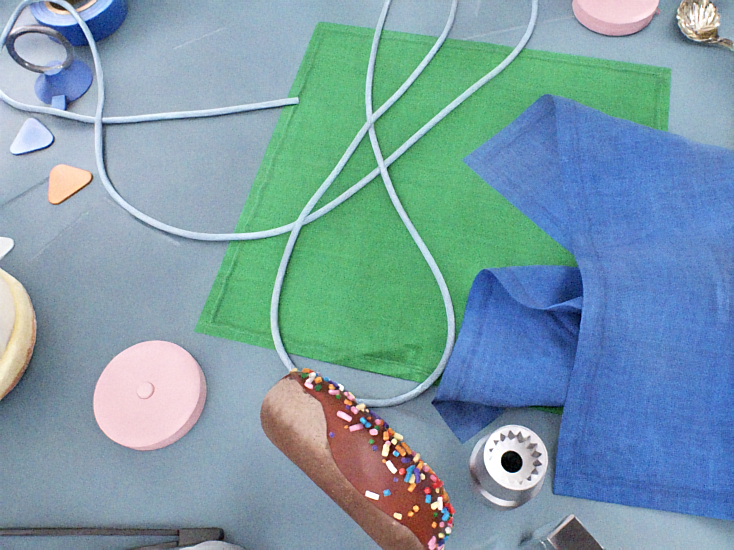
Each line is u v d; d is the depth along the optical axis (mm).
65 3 390
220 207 344
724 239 287
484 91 368
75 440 291
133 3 422
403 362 297
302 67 386
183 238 337
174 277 326
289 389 218
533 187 335
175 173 356
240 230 336
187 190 351
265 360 303
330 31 398
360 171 348
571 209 327
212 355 306
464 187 339
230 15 411
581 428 271
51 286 328
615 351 267
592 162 332
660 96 359
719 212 307
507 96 366
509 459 261
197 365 294
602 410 271
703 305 267
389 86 375
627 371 268
